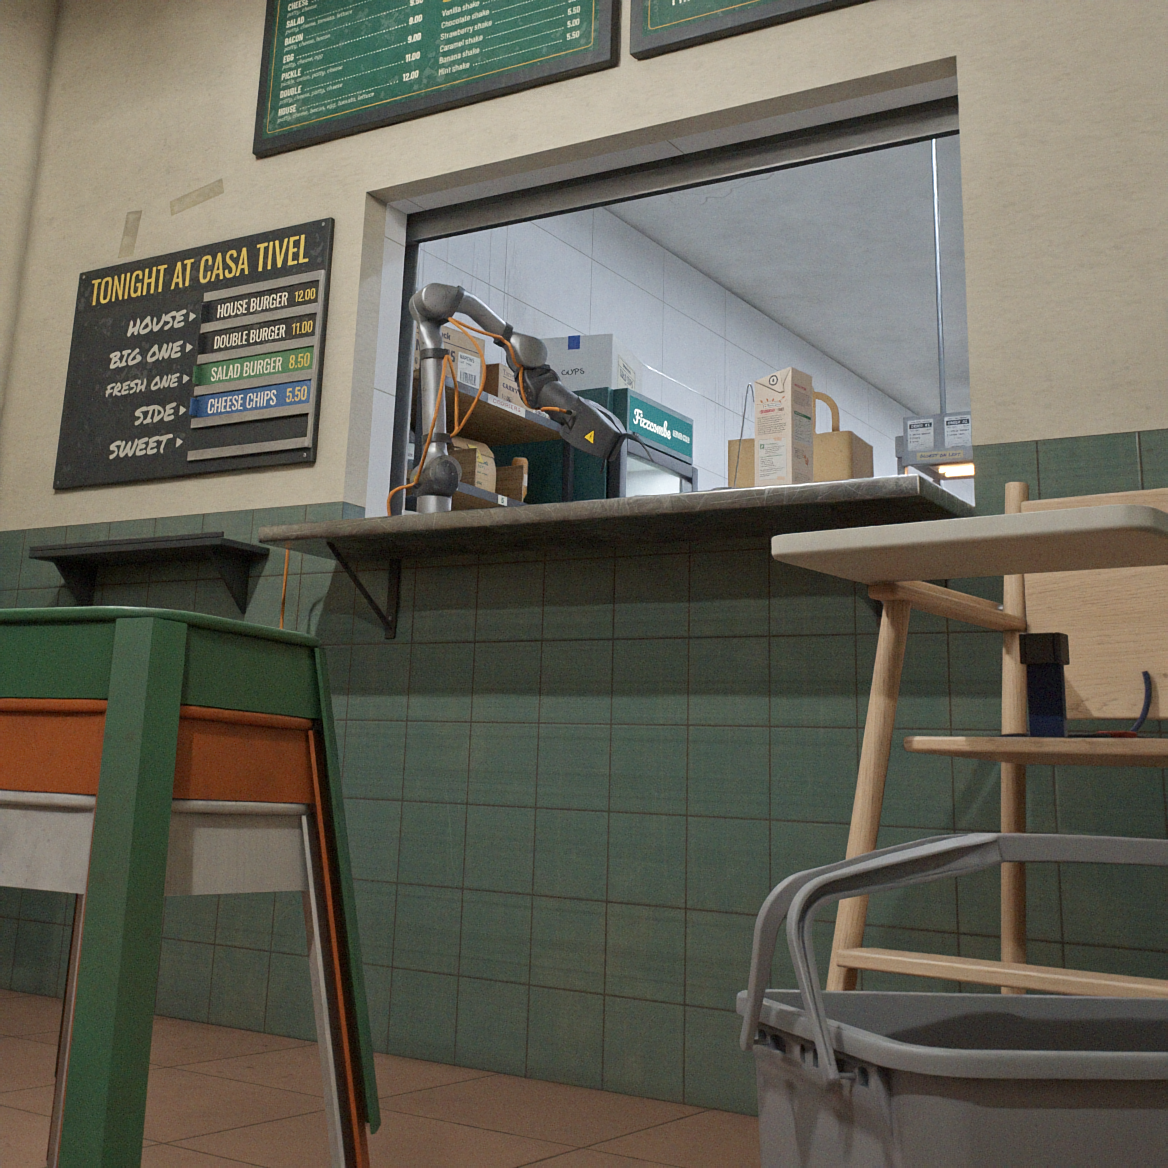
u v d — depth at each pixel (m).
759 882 2.456
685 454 5.678
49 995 3.283
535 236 6.153
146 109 3.861
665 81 2.961
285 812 1.418
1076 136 2.467
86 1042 1.163
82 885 1.256
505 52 3.176
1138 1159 0.949
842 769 2.425
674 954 2.507
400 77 3.333
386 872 2.869
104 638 1.321
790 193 6.396
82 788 1.283
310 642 1.479
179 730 1.315
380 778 2.931
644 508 2.462
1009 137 2.532
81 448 3.647
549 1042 2.594
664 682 2.641
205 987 3.046
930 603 1.875
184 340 3.535
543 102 3.123
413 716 2.924
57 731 1.320
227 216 3.586
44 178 4.035
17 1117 2.111
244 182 3.582
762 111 2.871
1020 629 2.065
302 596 3.159
